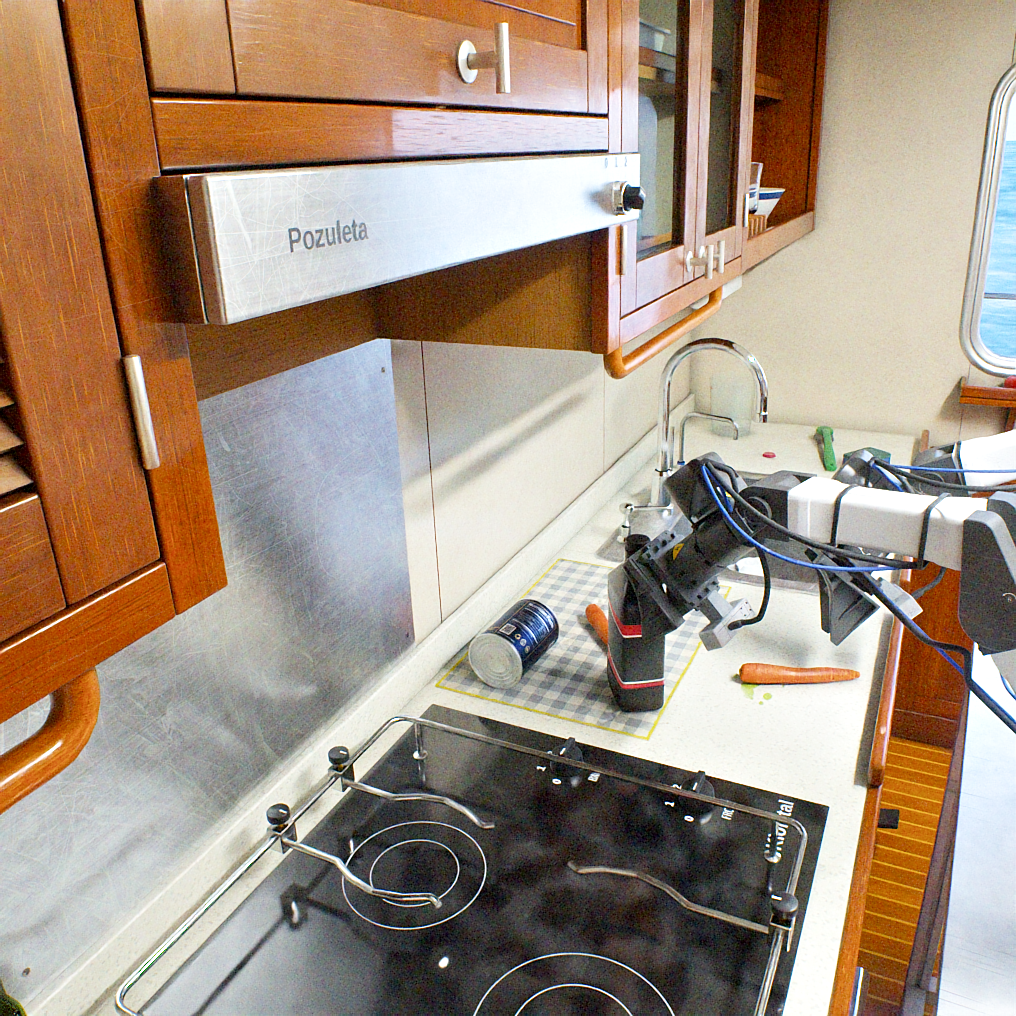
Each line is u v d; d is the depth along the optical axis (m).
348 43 0.475
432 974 0.797
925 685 2.428
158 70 0.366
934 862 1.498
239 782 0.929
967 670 0.865
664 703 1.188
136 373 0.371
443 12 0.565
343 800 1.024
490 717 1.176
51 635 0.357
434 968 0.804
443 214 0.530
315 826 0.985
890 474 1.156
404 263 0.500
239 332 0.838
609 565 1.591
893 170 2.034
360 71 0.488
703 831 0.954
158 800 0.825
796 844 0.930
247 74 0.412
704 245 1.211
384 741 1.136
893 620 1.307
